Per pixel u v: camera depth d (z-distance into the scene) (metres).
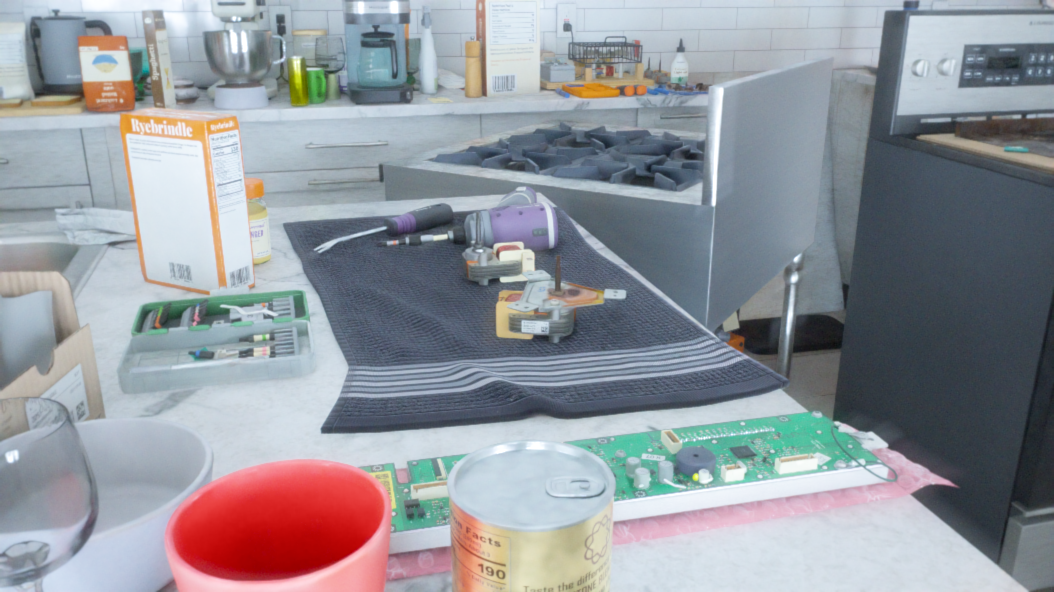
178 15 2.931
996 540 1.880
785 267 2.385
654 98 2.761
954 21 2.053
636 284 1.046
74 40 2.657
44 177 2.438
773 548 0.569
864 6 3.538
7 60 2.564
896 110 2.085
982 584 0.535
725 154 1.653
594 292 0.893
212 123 0.956
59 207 2.480
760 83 1.758
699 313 1.731
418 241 1.145
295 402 0.766
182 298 1.015
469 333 0.904
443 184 1.966
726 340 1.862
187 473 0.602
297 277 1.087
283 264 1.136
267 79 2.915
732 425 0.679
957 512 1.988
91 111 2.453
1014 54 2.117
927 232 2.006
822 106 2.210
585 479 0.445
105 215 1.287
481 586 0.421
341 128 2.595
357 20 2.493
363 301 0.991
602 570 0.431
